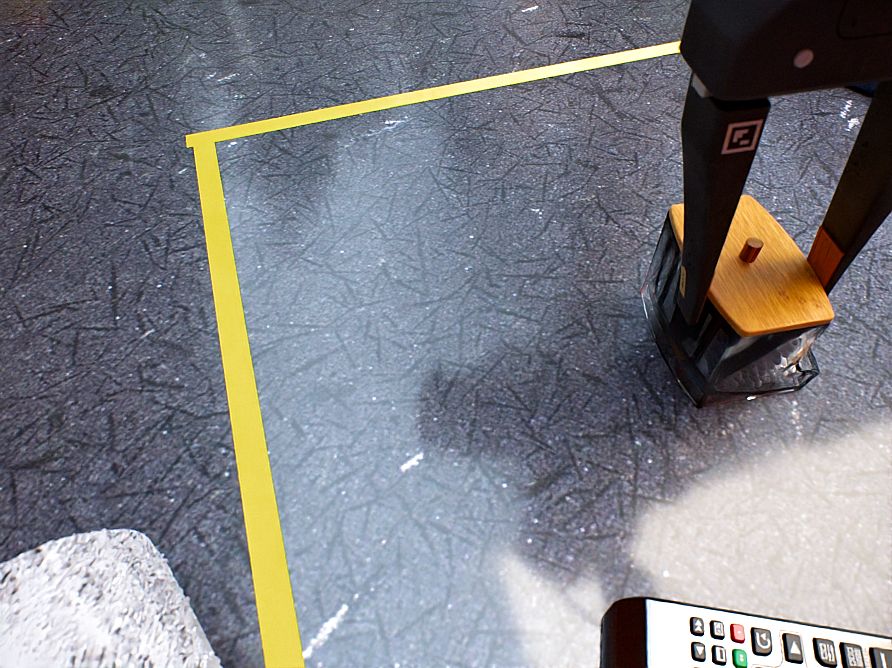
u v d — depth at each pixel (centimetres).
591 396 35.3
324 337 37.9
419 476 32.6
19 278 41.0
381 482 32.4
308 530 30.9
